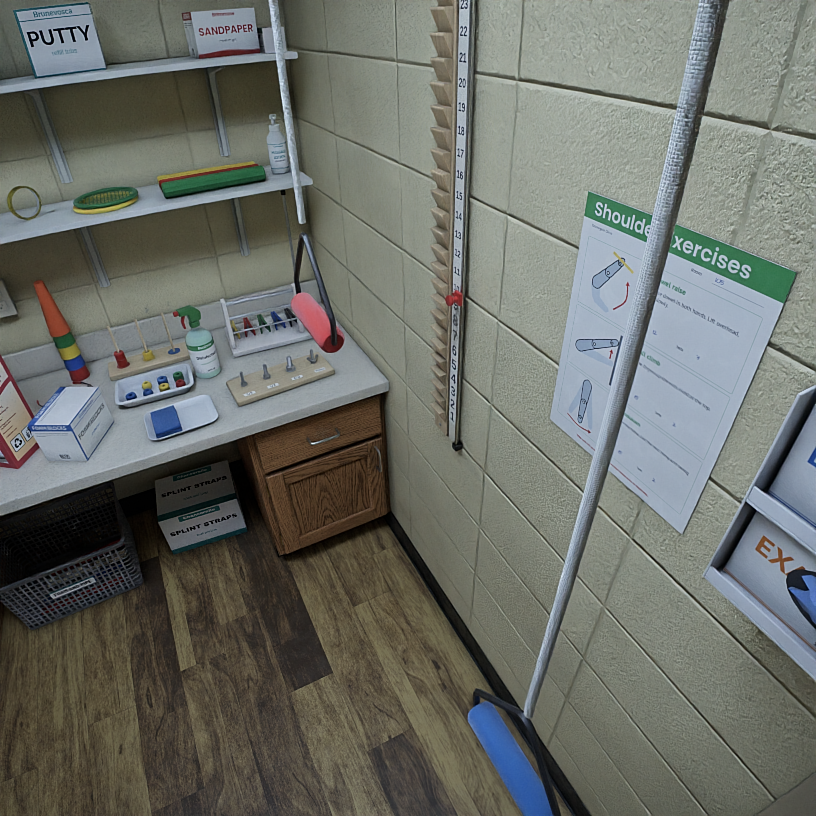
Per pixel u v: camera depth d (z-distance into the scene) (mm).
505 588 1366
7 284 1601
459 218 1021
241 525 2163
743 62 486
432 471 1586
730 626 717
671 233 178
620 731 1059
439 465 1522
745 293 560
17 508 1341
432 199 1107
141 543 2156
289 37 1567
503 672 1557
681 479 722
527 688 1431
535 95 751
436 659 1749
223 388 1684
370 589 1967
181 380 1676
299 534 1942
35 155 1459
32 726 1584
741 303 568
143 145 1574
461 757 1511
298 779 1474
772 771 713
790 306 522
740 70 492
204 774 1485
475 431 1254
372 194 1372
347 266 1720
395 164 1207
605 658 1033
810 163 464
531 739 422
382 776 1477
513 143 827
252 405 1610
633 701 986
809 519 489
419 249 1229
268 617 1885
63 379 1754
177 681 1704
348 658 1760
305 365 1733
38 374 1774
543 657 357
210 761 1513
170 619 1883
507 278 955
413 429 1624
